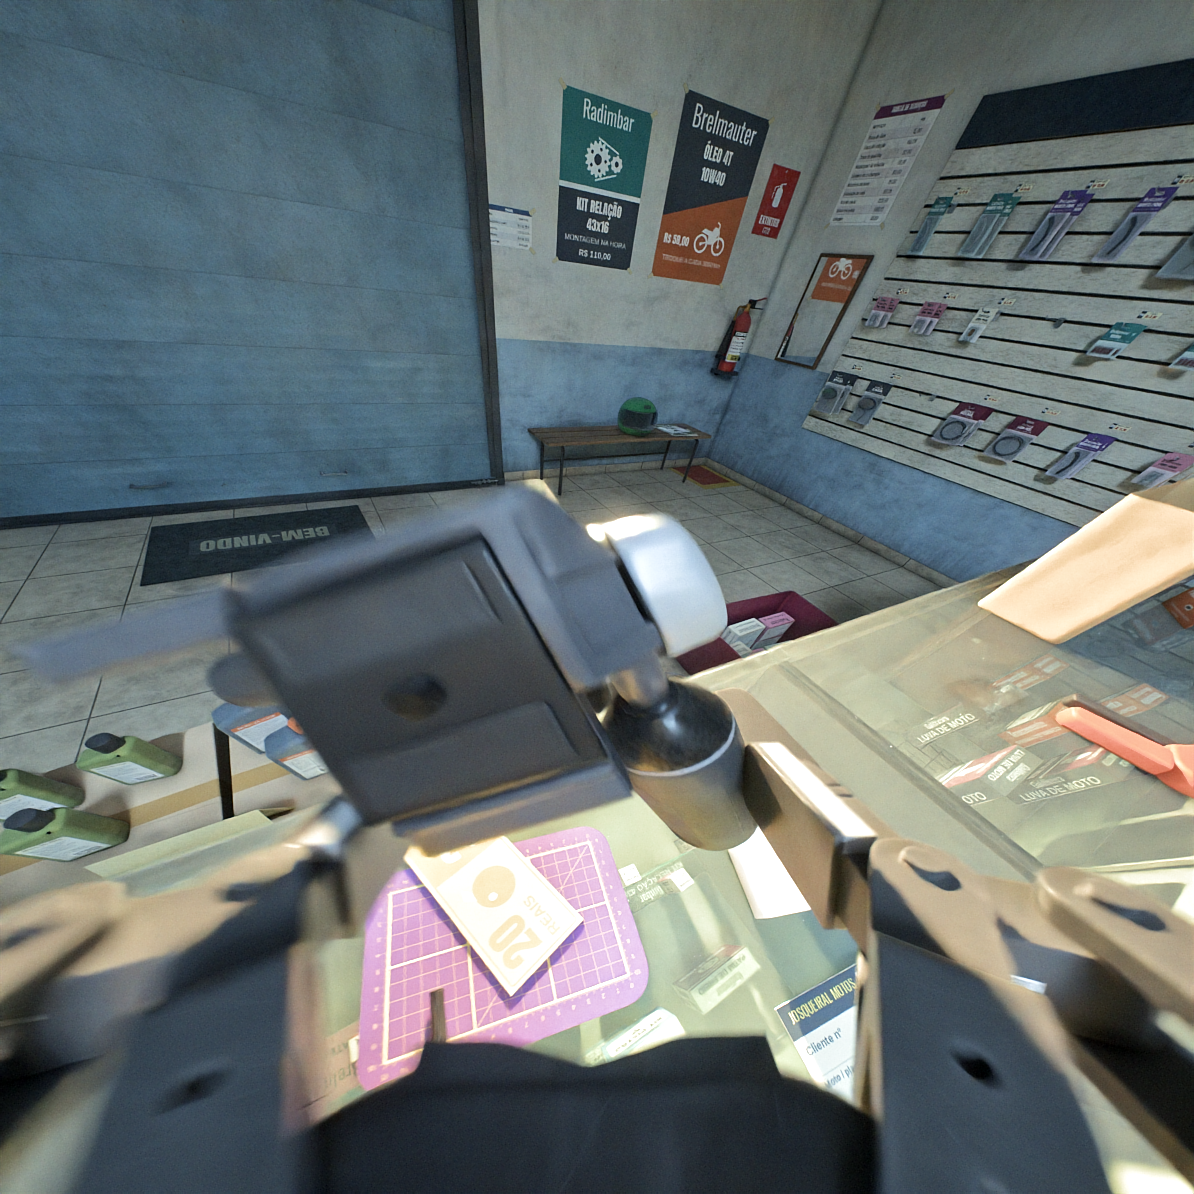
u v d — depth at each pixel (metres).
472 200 1.724
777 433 2.948
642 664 0.085
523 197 1.818
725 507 2.966
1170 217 1.414
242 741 0.814
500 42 1.478
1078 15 1.439
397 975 0.273
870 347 2.279
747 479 3.300
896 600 2.238
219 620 0.065
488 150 1.667
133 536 1.963
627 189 1.947
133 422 1.825
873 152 2.007
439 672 0.064
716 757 0.093
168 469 2.007
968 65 1.677
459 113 1.553
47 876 0.682
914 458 2.284
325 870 0.062
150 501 2.081
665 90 1.746
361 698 0.065
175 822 0.763
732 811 0.105
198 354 1.749
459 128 1.581
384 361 2.044
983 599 0.707
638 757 0.092
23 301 1.461
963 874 0.055
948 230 1.871
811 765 0.094
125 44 1.199
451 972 0.277
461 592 0.062
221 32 1.244
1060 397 1.762
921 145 1.864
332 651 0.063
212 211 1.484
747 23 1.696
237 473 2.146
